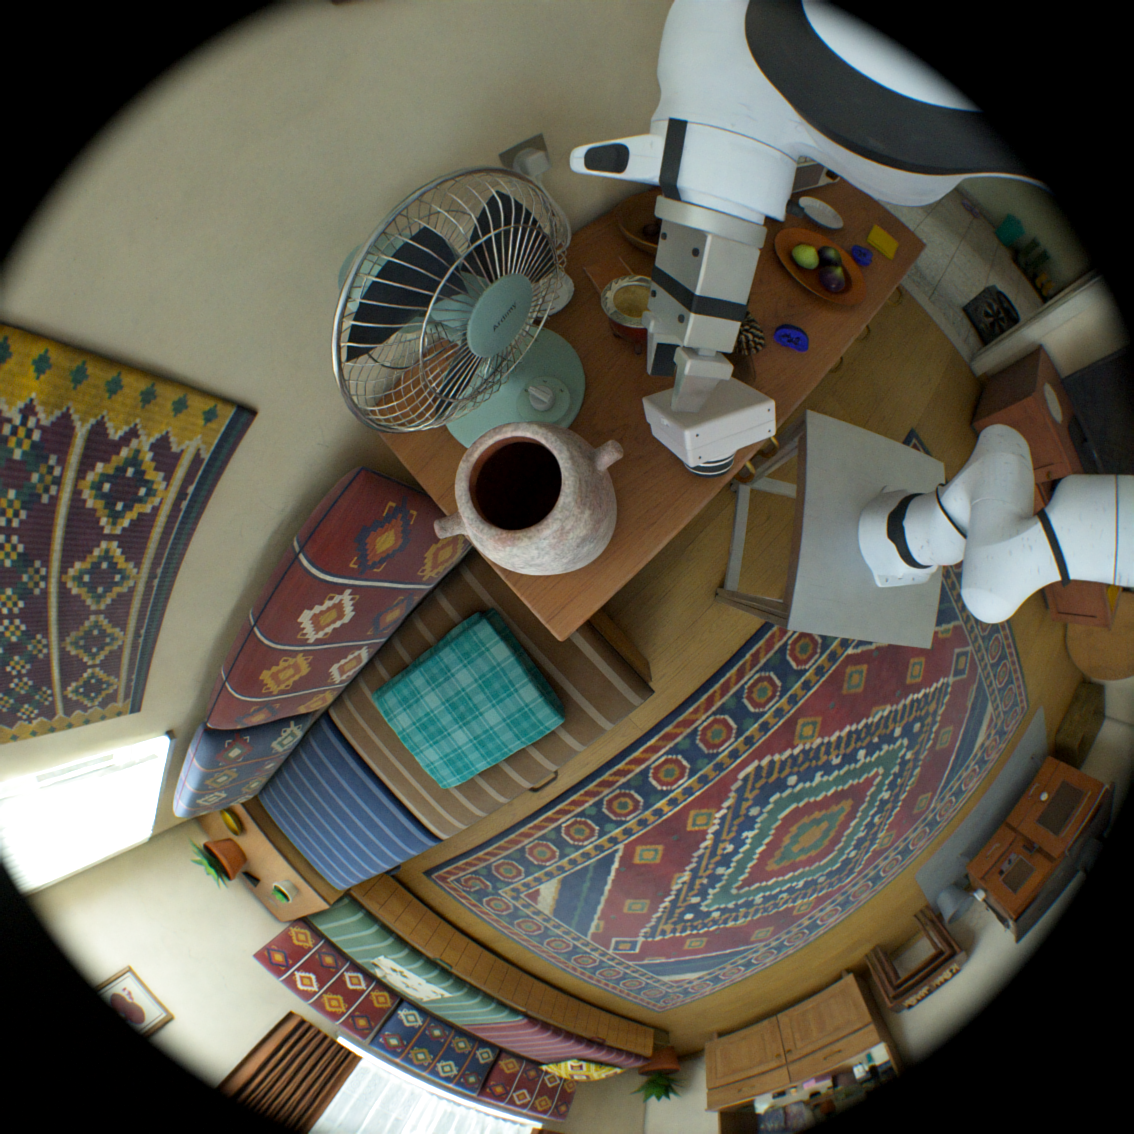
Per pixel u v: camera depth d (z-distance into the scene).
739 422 0.412
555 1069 0.842
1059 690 0.765
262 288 0.290
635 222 0.519
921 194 0.057
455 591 1.011
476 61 0.158
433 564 0.882
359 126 0.183
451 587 1.016
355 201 0.278
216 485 0.441
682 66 0.069
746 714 1.258
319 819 1.113
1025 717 0.868
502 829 1.415
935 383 1.076
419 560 0.824
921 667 1.104
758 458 0.946
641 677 0.973
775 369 0.501
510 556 0.337
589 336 0.553
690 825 1.278
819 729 1.198
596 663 0.953
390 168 0.263
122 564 0.335
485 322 0.285
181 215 0.131
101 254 0.084
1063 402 0.430
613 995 1.293
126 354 0.189
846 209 0.445
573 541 0.333
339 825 1.094
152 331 0.203
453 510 0.585
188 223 0.145
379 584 0.763
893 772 1.103
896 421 1.141
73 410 0.153
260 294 0.295
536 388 0.501
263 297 0.302
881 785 1.112
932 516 0.376
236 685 0.641
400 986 1.082
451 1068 0.706
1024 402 0.580
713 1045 0.972
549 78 0.217
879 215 0.423
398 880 1.515
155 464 0.314
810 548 0.614
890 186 0.066
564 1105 0.593
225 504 0.494
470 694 0.915
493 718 0.906
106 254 0.089
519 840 1.398
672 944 1.256
